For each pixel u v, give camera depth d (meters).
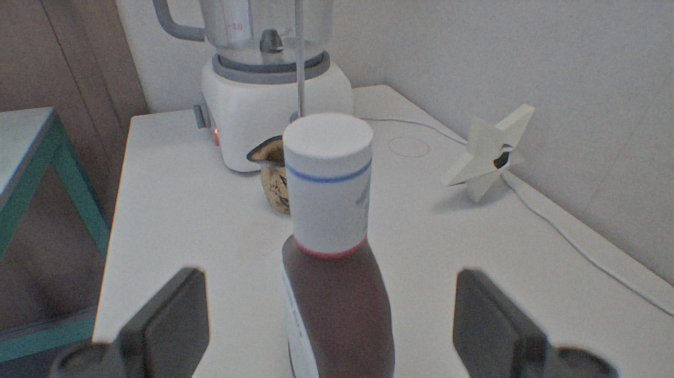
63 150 0.666
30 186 0.511
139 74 0.705
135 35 0.664
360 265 0.182
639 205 0.409
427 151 0.606
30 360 0.769
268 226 0.448
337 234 0.162
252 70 0.486
